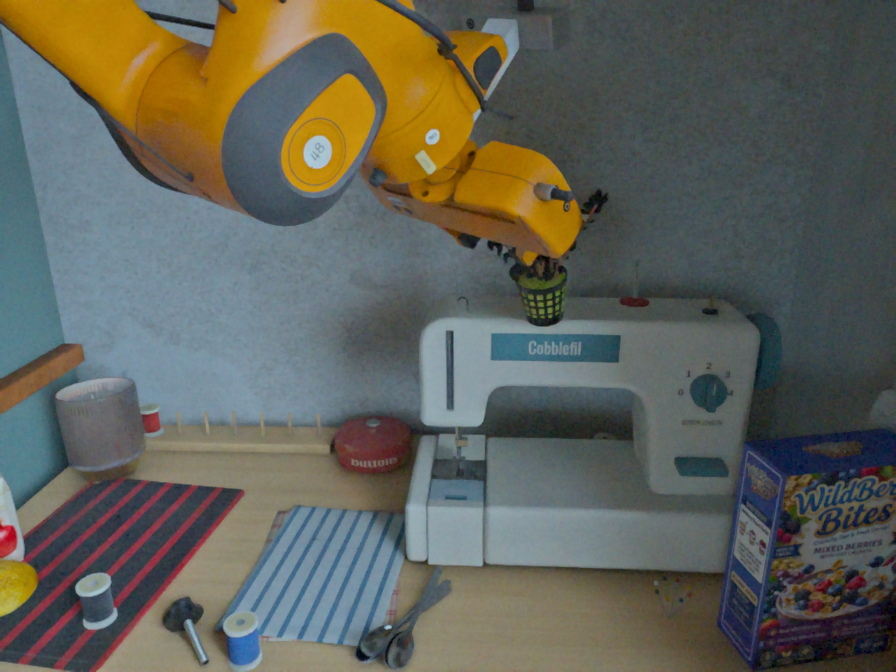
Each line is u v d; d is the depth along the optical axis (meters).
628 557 0.742
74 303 1.064
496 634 0.670
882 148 0.761
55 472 1.027
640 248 0.975
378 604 0.708
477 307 0.745
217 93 0.374
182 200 0.999
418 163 0.477
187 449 1.019
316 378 1.077
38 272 0.994
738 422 0.719
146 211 1.008
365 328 1.044
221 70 0.376
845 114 0.843
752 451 0.601
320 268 1.018
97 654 0.646
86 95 0.432
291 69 0.372
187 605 0.670
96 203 1.010
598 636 0.666
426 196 0.533
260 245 1.013
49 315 1.020
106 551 0.793
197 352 1.077
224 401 1.102
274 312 1.046
